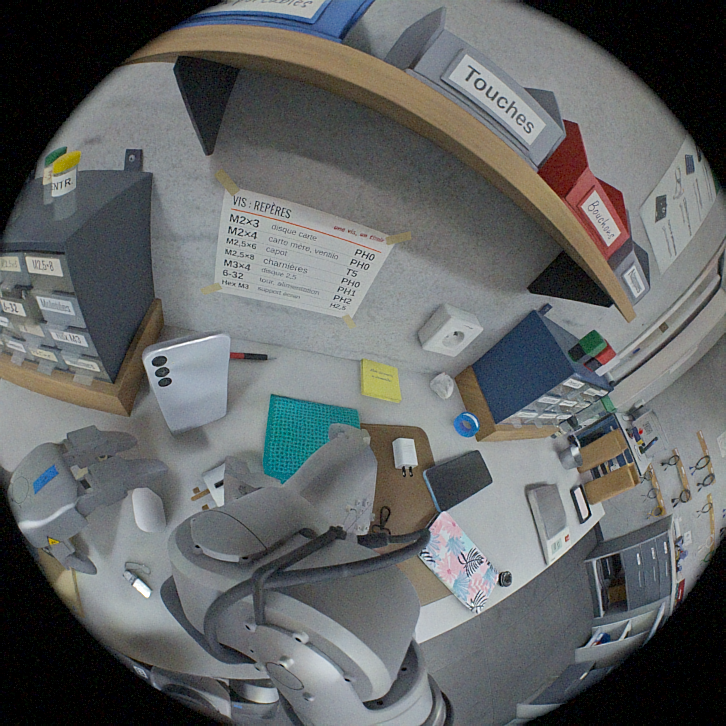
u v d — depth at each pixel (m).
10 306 0.079
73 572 0.094
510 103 0.090
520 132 0.104
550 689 0.511
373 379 0.472
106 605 0.101
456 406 0.552
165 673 0.110
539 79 0.142
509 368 0.481
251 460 0.302
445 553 0.315
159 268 0.272
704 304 0.791
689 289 0.433
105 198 0.126
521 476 0.515
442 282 0.377
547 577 1.311
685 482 1.134
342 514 0.131
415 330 0.457
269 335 0.412
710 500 0.779
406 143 0.216
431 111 0.095
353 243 0.305
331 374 0.447
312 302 0.370
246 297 0.344
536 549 0.405
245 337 0.406
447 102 0.090
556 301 0.442
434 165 0.237
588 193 0.134
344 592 0.058
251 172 0.215
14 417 0.125
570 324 0.510
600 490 0.564
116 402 0.217
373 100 0.112
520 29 0.089
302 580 0.056
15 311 0.086
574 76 0.123
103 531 0.157
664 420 1.518
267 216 0.257
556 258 0.351
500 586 0.320
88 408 0.217
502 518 0.421
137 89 0.092
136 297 0.239
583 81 0.124
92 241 0.124
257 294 0.341
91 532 0.146
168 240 0.247
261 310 0.368
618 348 0.658
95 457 0.152
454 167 0.240
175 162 0.180
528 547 0.401
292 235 0.282
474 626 0.944
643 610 0.722
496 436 0.510
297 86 0.154
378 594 0.062
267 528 0.086
